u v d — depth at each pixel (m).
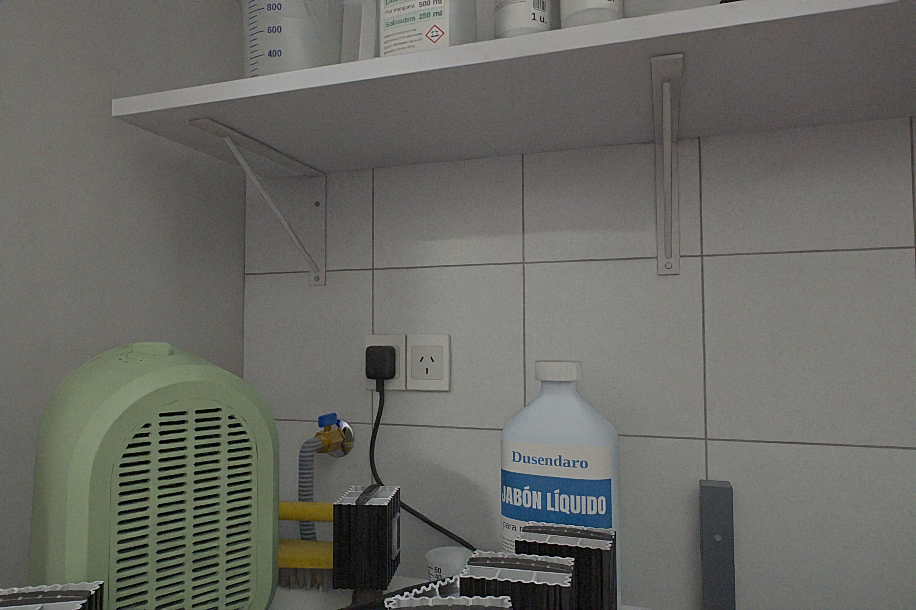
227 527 0.477
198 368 0.469
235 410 0.480
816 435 0.641
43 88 0.593
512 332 0.746
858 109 0.605
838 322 0.639
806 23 0.437
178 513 0.450
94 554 0.410
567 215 0.732
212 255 0.811
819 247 0.648
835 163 0.646
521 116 0.621
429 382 0.767
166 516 0.442
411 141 0.699
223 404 0.474
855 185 0.640
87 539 0.408
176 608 0.445
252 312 0.863
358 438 0.804
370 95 0.565
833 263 0.643
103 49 0.658
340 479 0.809
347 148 0.725
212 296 0.809
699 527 0.672
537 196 0.744
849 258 0.639
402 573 0.776
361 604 0.466
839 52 0.482
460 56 0.504
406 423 0.784
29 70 0.580
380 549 0.563
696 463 0.676
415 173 0.795
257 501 0.490
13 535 0.558
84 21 0.637
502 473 0.573
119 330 0.671
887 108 0.602
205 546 0.460
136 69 0.699
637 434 0.696
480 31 0.785
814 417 0.642
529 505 0.550
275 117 0.621
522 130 0.663
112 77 0.668
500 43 0.493
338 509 0.566
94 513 0.411
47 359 0.592
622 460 0.700
